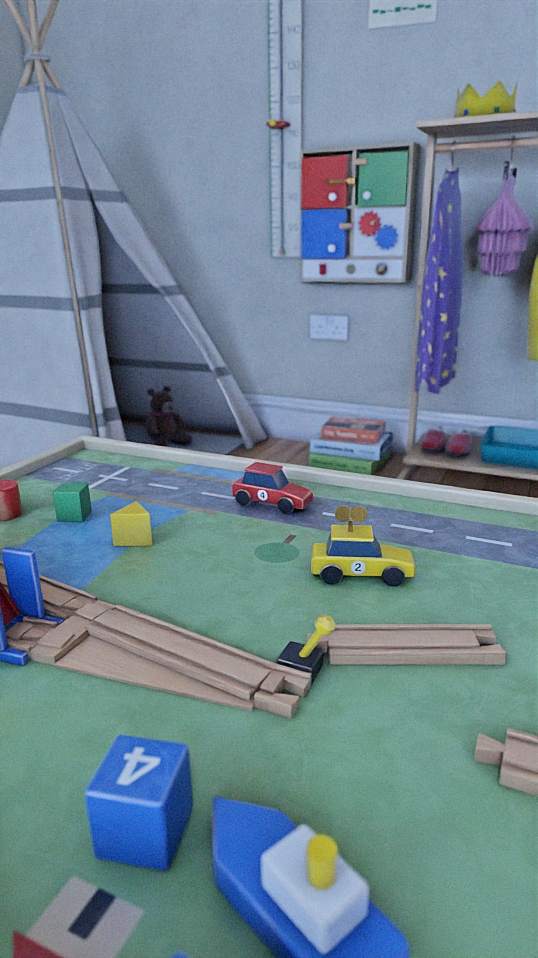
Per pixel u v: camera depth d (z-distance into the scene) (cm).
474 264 210.2
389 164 202.1
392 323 227.9
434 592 61.5
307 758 42.2
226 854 33.3
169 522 77.6
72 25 241.8
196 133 235.3
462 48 191.9
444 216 176.3
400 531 74.2
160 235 255.4
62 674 50.8
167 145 241.6
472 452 207.0
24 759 42.6
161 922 32.3
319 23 206.0
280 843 31.4
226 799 36.6
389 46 199.8
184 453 97.6
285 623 57.0
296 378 250.9
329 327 237.4
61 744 43.8
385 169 203.0
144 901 33.3
